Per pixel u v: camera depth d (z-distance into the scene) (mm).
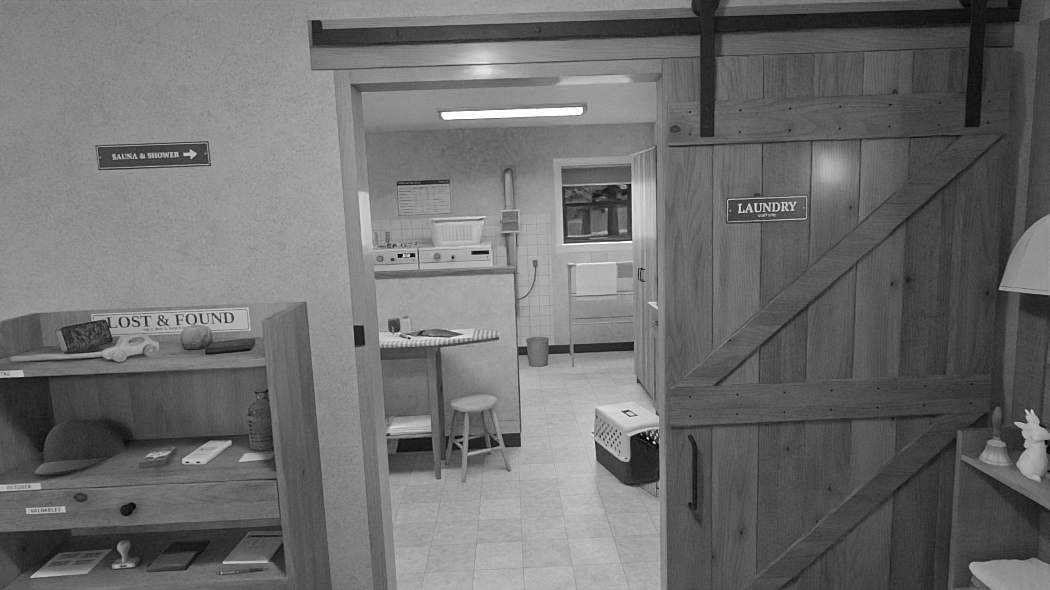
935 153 1799
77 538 1906
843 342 1870
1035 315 1854
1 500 1607
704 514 1934
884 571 1976
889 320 1864
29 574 1722
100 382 1861
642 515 3327
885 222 1809
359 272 1849
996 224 1832
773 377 1879
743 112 1755
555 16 1755
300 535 1717
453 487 3740
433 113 5285
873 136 1774
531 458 4115
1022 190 1867
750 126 1761
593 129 6546
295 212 1820
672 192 1795
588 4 1762
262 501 1626
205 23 1742
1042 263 1649
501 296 4175
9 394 1710
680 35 1771
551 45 1766
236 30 1747
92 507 1616
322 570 1893
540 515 3369
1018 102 1831
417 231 6644
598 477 3799
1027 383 1893
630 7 1766
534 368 6306
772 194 1803
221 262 1834
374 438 1920
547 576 2822
